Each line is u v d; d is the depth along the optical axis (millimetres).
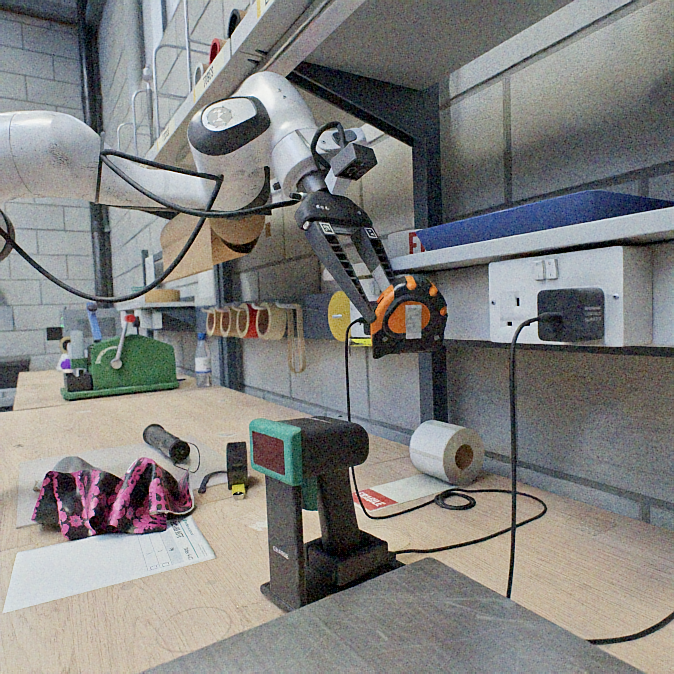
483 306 621
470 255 561
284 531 464
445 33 747
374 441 1089
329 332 1291
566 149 781
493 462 947
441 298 590
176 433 1239
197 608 491
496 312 544
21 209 4513
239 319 1601
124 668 411
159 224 3096
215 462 970
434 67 851
